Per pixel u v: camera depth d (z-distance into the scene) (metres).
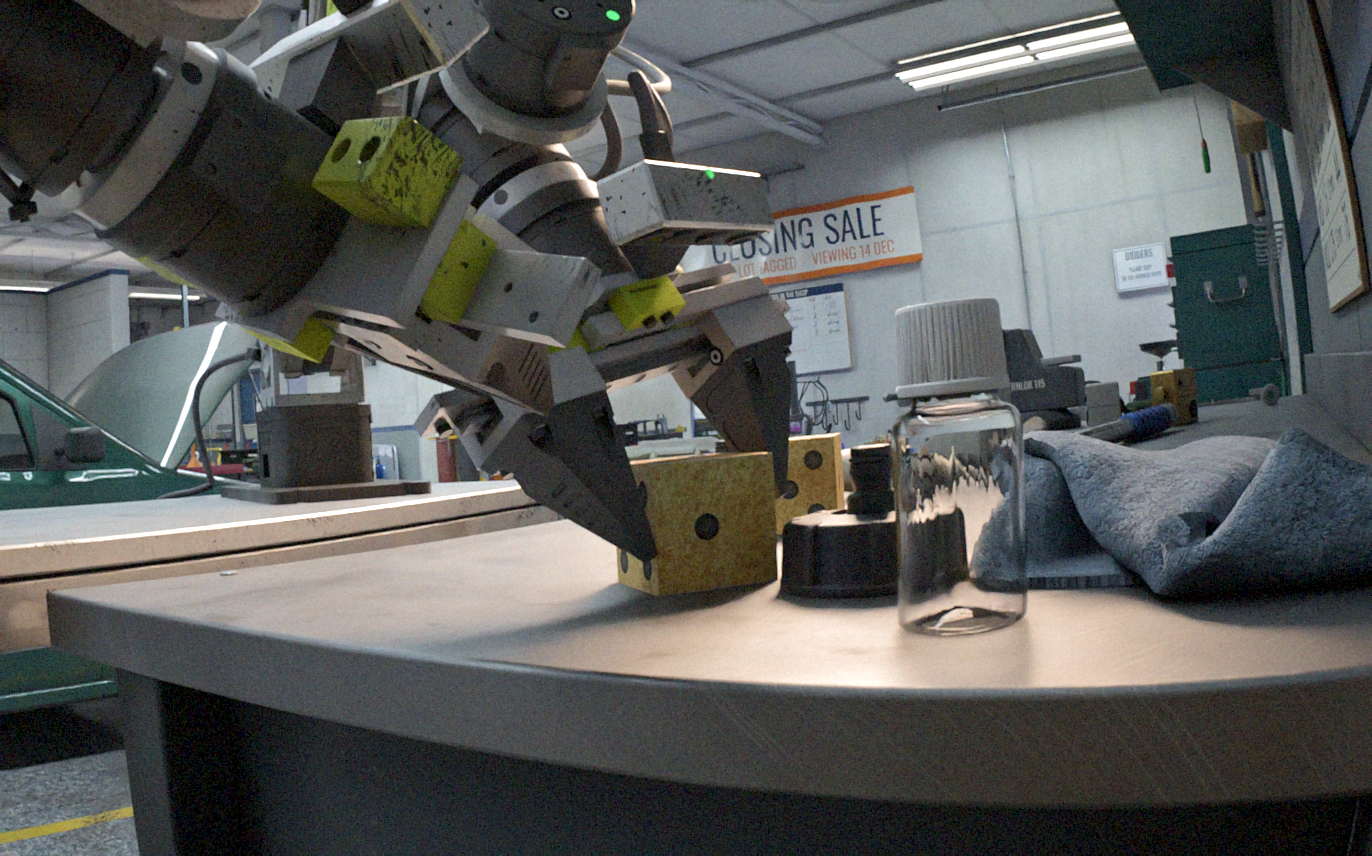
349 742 0.440
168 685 0.478
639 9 7.130
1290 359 1.944
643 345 0.448
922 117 9.288
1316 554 0.202
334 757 0.446
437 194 0.267
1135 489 0.287
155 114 0.266
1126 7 0.986
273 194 0.287
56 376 8.538
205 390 3.831
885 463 0.371
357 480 0.903
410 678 0.332
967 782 0.207
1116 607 0.255
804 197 10.177
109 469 3.309
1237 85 1.109
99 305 8.048
